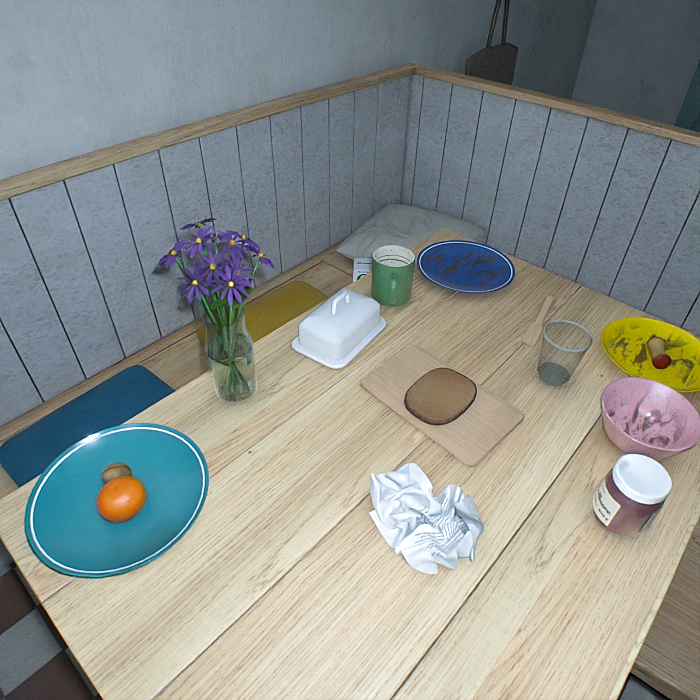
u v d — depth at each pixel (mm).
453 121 1655
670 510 695
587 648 563
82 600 594
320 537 662
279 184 1471
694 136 1206
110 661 546
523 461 756
